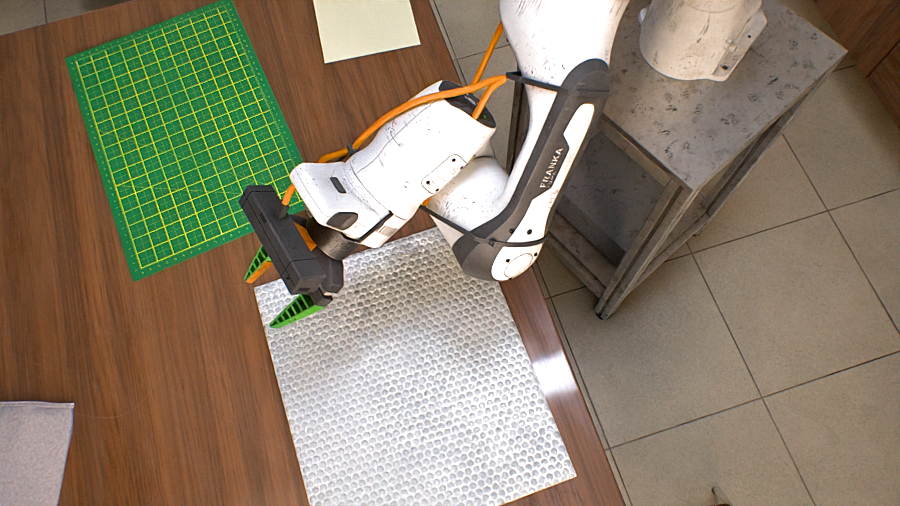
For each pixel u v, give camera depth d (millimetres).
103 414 925
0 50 1164
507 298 969
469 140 642
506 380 922
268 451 900
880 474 1566
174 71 1131
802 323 1704
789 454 1589
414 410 911
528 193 638
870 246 1775
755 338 1694
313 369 936
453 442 894
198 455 901
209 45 1149
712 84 1102
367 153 665
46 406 926
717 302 1732
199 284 992
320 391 928
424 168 644
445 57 1128
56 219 1039
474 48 2052
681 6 1001
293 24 1164
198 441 908
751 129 1069
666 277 1761
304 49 1144
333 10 1171
